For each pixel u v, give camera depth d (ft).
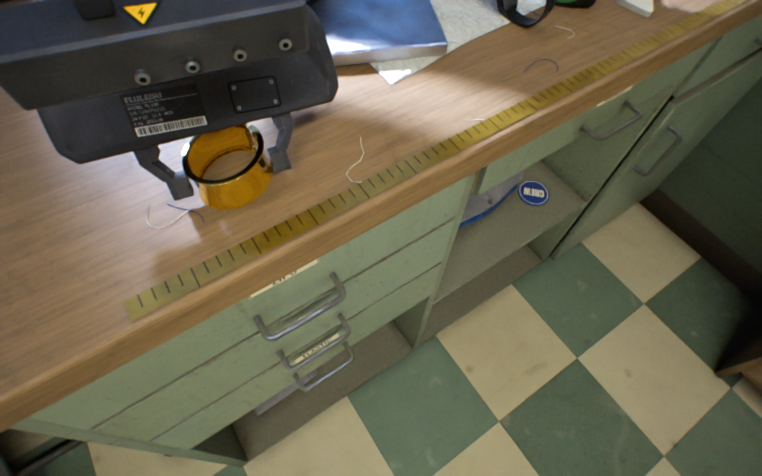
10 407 0.899
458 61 1.480
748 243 4.090
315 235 1.103
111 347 0.947
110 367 1.004
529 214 3.167
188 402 1.607
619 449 3.561
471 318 4.116
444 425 3.611
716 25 1.681
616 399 3.770
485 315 4.137
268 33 0.607
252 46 0.615
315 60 1.009
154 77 0.596
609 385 3.831
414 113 1.340
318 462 3.434
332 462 3.438
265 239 1.081
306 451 3.472
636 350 4.008
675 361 3.966
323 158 1.232
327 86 1.048
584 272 4.419
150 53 0.563
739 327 4.162
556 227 3.675
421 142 1.277
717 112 3.284
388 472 3.415
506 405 3.712
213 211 1.124
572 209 3.204
